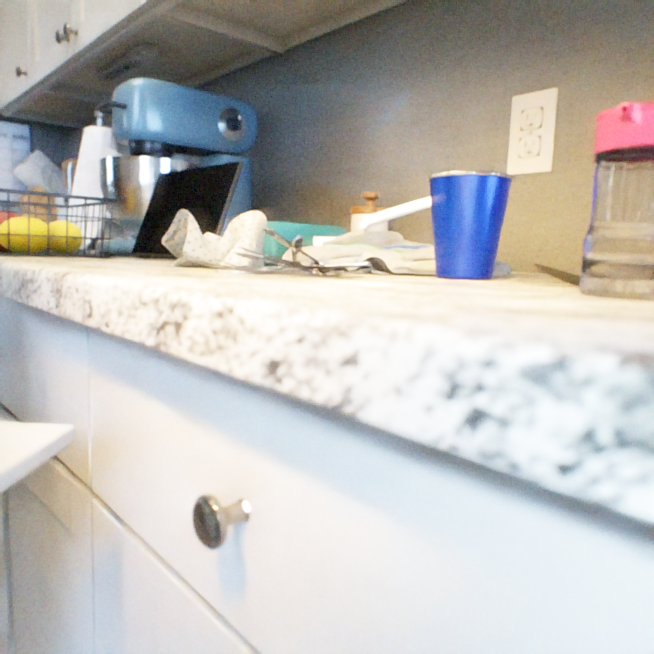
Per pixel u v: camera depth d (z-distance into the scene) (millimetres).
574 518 180
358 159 1094
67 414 579
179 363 382
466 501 211
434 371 175
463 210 542
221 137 1190
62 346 578
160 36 1242
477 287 429
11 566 799
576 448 142
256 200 1361
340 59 1114
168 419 400
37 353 652
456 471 213
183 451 385
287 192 1268
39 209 1910
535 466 151
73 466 574
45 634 703
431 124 958
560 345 150
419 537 229
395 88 1013
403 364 184
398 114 1011
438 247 569
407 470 232
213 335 276
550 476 148
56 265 574
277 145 1285
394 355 187
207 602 385
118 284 368
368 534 252
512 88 842
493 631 205
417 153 984
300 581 293
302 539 289
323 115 1162
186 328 297
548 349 150
